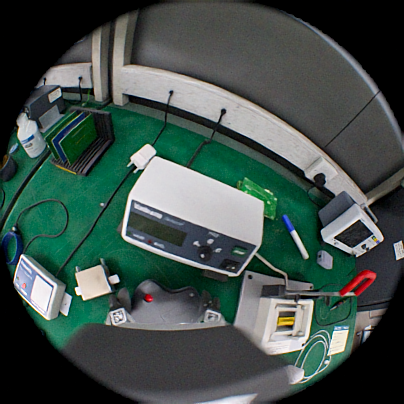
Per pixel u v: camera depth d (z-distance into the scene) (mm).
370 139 288
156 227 194
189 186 212
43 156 232
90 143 284
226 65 296
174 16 179
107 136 298
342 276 365
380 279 308
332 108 289
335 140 366
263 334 187
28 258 126
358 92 203
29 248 148
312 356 205
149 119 396
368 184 426
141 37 233
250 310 233
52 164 234
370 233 295
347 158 393
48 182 215
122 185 278
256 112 334
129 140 336
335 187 438
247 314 227
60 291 139
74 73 257
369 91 177
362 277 111
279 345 205
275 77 288
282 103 345
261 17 153
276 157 516
